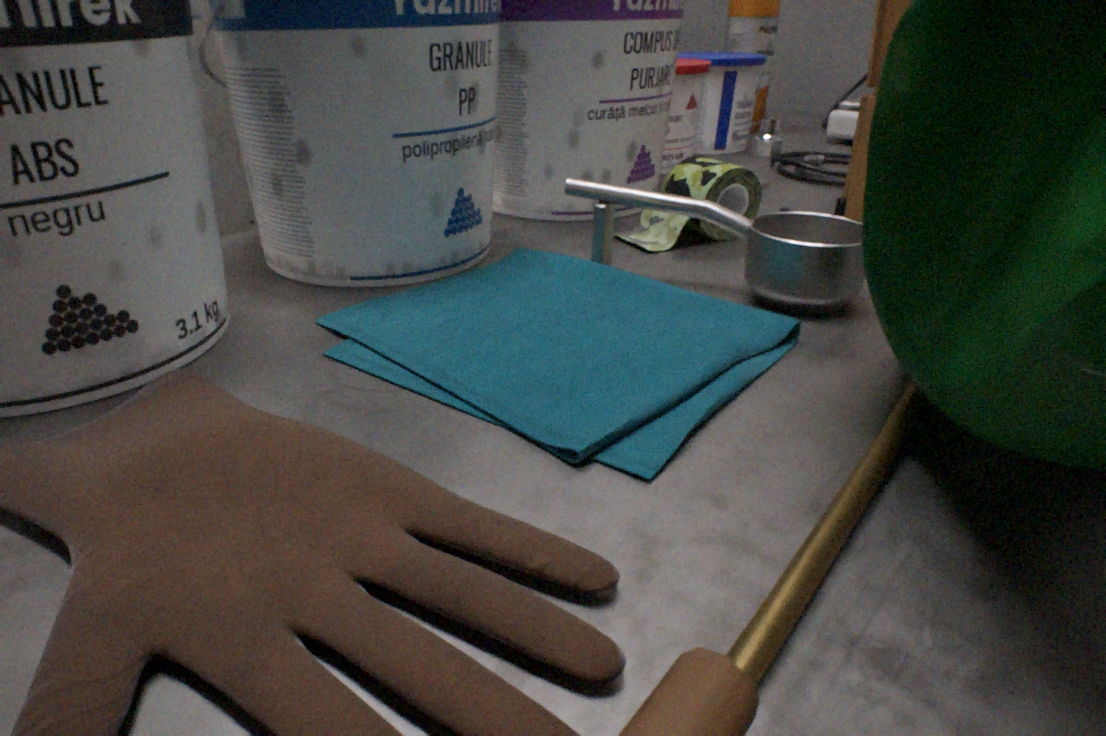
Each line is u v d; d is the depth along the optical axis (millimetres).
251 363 358
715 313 383
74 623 188
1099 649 193
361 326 387
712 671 162
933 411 305
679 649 194
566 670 181
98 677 173
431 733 173
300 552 218
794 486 259
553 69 534
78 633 185
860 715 174
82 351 312
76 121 278
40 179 276
